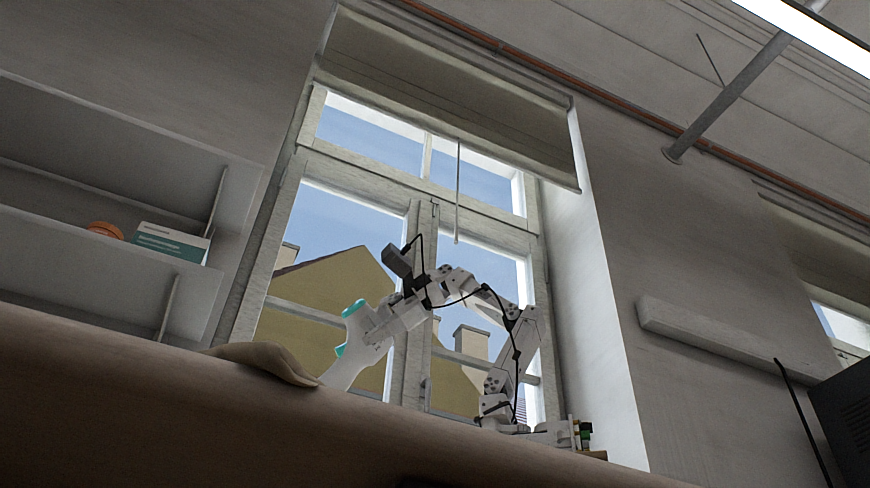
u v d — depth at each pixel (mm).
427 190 2357
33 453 538
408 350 1814
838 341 3042
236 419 485
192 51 1794
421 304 901
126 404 473
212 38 1873
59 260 1060
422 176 2424
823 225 3190
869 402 1751
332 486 572
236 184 1324
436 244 2182
